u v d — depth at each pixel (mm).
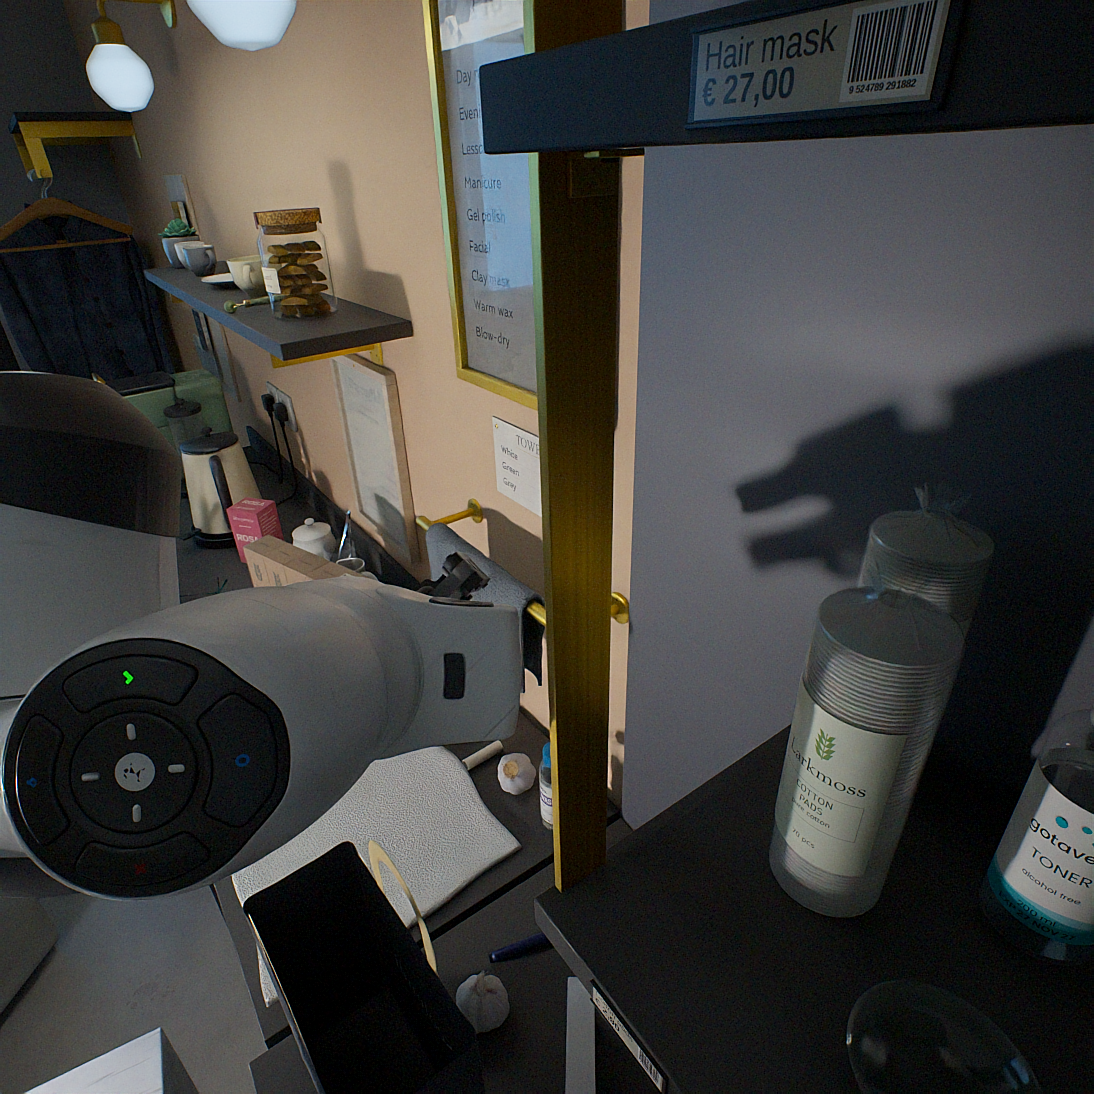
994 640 406
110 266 2519
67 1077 786
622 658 783
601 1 197
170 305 2602
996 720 421
